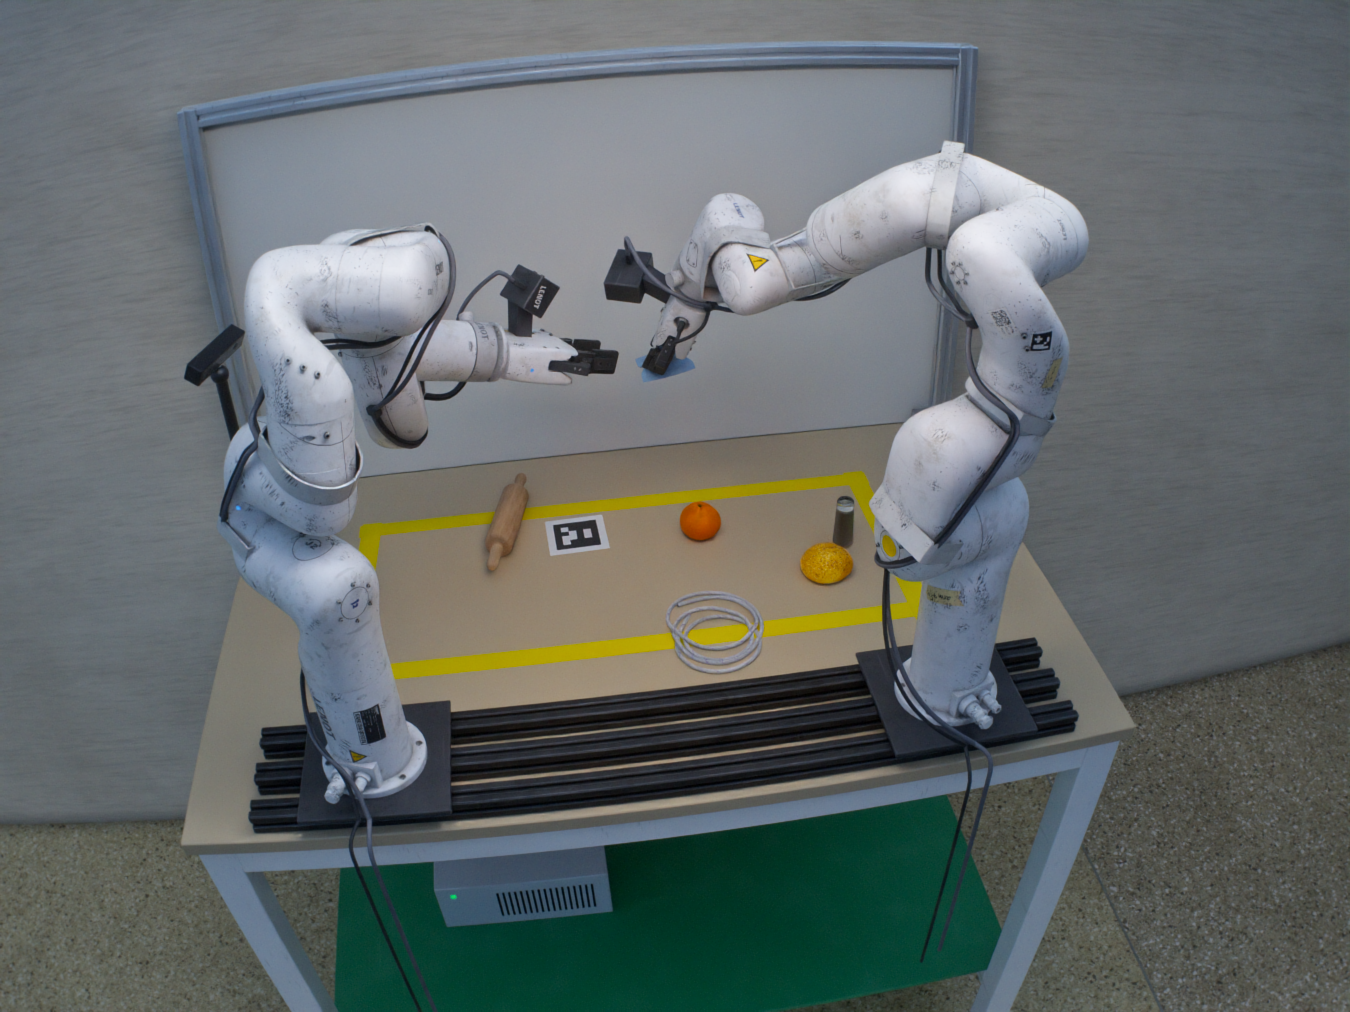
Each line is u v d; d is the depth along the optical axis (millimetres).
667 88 1504
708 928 1803
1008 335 943
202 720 2116
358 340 1157
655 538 1638
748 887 1874
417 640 1461
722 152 1573
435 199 1548
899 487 1060
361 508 1723
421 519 1693
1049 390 989
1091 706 1316
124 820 2258
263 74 1434
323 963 1981
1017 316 926
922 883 1860
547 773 1264
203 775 1251
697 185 1598
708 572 1569
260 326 928
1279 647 2571
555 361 1355
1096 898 2056
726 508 1697
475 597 1534
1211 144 1729
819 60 1479
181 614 1956
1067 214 972
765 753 1242
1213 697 2509
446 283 1088
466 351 1289
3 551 1804
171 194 1509
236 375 1628
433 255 1025
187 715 2102
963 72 1513
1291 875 2031
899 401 1870
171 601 1935
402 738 1195
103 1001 1847
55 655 1961
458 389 1388
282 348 929
